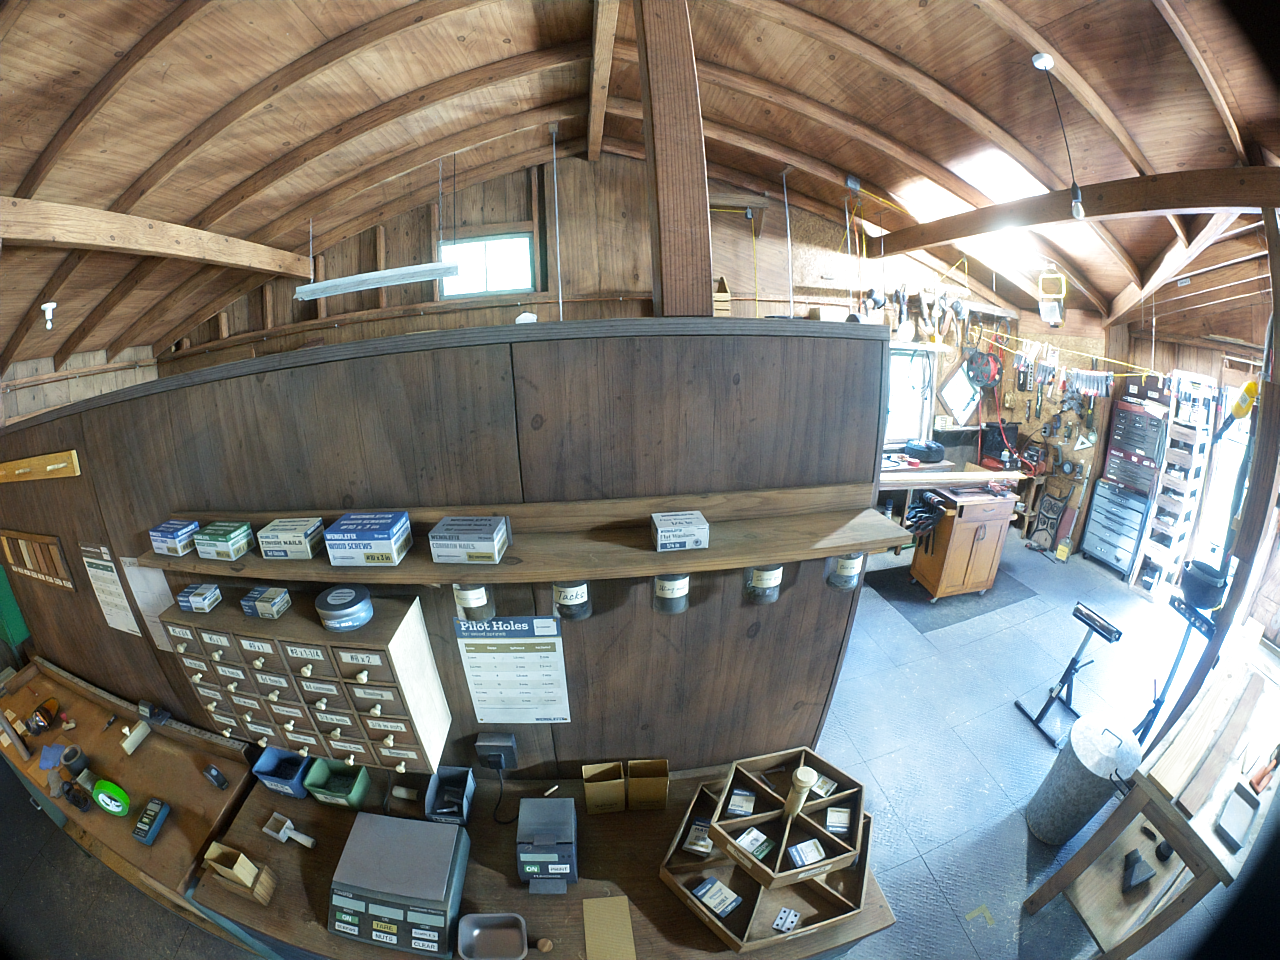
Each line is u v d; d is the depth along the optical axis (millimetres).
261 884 492
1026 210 1603
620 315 3462
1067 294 2547
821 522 734
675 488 771
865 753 1710
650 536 729
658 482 767
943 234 2387
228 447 714
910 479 2865
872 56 1242
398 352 693
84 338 1929
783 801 631
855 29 1188
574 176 3159
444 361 700
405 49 1424
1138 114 548
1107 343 2400
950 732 1661
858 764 1656
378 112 1800
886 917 460
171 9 510
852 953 776
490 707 881
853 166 2448
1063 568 2783
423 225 3279
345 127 1805
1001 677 1897
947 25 892
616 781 820
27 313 1240
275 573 618
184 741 847
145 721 822
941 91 1270
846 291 3460
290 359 682
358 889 545
